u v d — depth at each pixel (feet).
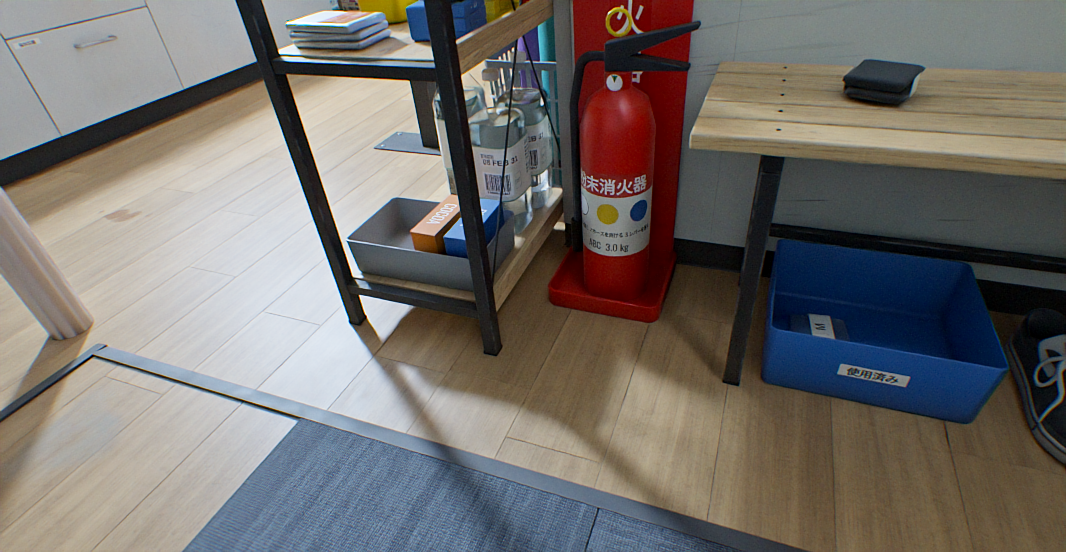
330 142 6.150
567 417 2.856
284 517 2.484
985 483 2.417
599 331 3.367
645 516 2.378
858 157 2.060
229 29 7.602
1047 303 3.162
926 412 2.689
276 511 2.511
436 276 3.230
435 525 2.407
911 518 2.313
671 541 2.283
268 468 2.701
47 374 3.379
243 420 2.982
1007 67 2.621
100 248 4.580
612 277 3.415
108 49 6.259
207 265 4.261
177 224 4.831
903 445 2.595
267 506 2.534
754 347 3.173
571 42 3.278
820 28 2.797
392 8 2.960
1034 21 2.493
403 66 2.371
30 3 5.545
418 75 2.369
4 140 5.526
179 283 4.086
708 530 2.315
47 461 2.846
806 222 3.398
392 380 3.149
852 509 2.361
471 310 3.109
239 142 6.332
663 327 3.359
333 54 2.572
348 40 2.590
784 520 2.342
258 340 3.507
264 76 2.661
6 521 2.580
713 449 2.645
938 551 2.199
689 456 2.622
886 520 2.313
